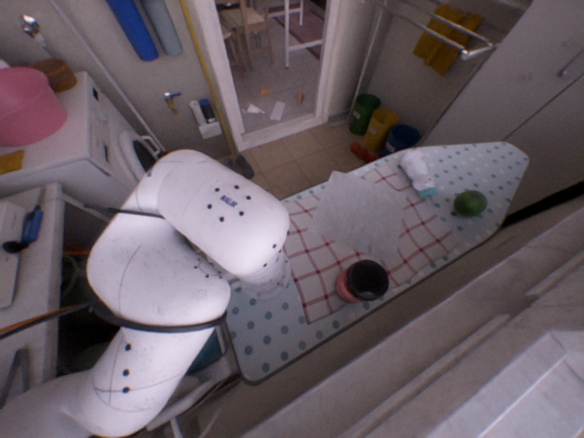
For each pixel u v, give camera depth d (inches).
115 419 6.79
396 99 67.56
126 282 7.29
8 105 29.34
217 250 7.27
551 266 13.42
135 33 34.79
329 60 64.23
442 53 49.47
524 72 30.60
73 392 7.90
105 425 6.73
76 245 38.57
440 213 21.40
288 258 18.79
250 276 10.35
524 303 12.28
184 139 59.34
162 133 55.05
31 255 21.79
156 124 52.50
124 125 43.32
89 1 32.78
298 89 92.11
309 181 66.44
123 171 34.41
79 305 8.62
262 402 19.44
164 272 7.57
